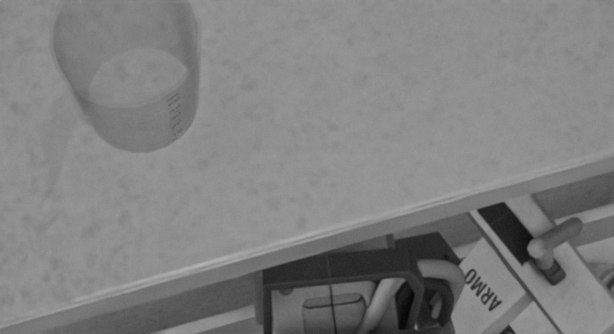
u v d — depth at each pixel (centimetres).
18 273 51.5
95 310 52.3
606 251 90.2
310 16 54.3
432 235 72.4
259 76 53.6
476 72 53.7
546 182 53.5
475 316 63.9
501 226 62.6
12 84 53.5
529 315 89.0
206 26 54.2
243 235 51.9
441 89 53.5
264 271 59.3
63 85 53.5
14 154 52.7
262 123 53.1
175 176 52.5
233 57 53.8
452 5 54.4
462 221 105.7
